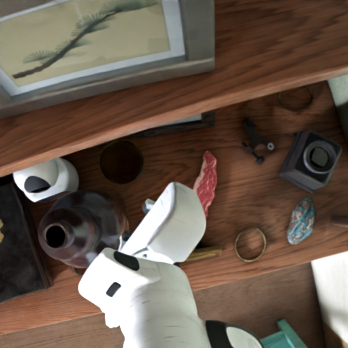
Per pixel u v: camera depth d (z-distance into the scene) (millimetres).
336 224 695
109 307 500
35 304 901
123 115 331
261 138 731
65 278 876
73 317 882
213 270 795
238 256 774
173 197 507
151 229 542
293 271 1223
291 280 1228
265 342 1148
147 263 485
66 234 538
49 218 571
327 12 275
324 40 280
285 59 291
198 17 236
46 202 867
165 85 319
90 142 349
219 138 761
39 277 818
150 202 606
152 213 554
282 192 741
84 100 338
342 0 271
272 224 754
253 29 294
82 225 562
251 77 300
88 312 872
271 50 293
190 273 807
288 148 728
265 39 292
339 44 277
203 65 294
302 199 719
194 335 417
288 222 745
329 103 694
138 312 455
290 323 1244
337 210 716
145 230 557
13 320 920
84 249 571
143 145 801
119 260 471
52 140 349
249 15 293
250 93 305
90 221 587
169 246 514
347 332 974
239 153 754
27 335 1487
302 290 1222
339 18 273
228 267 786
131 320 459
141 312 452
